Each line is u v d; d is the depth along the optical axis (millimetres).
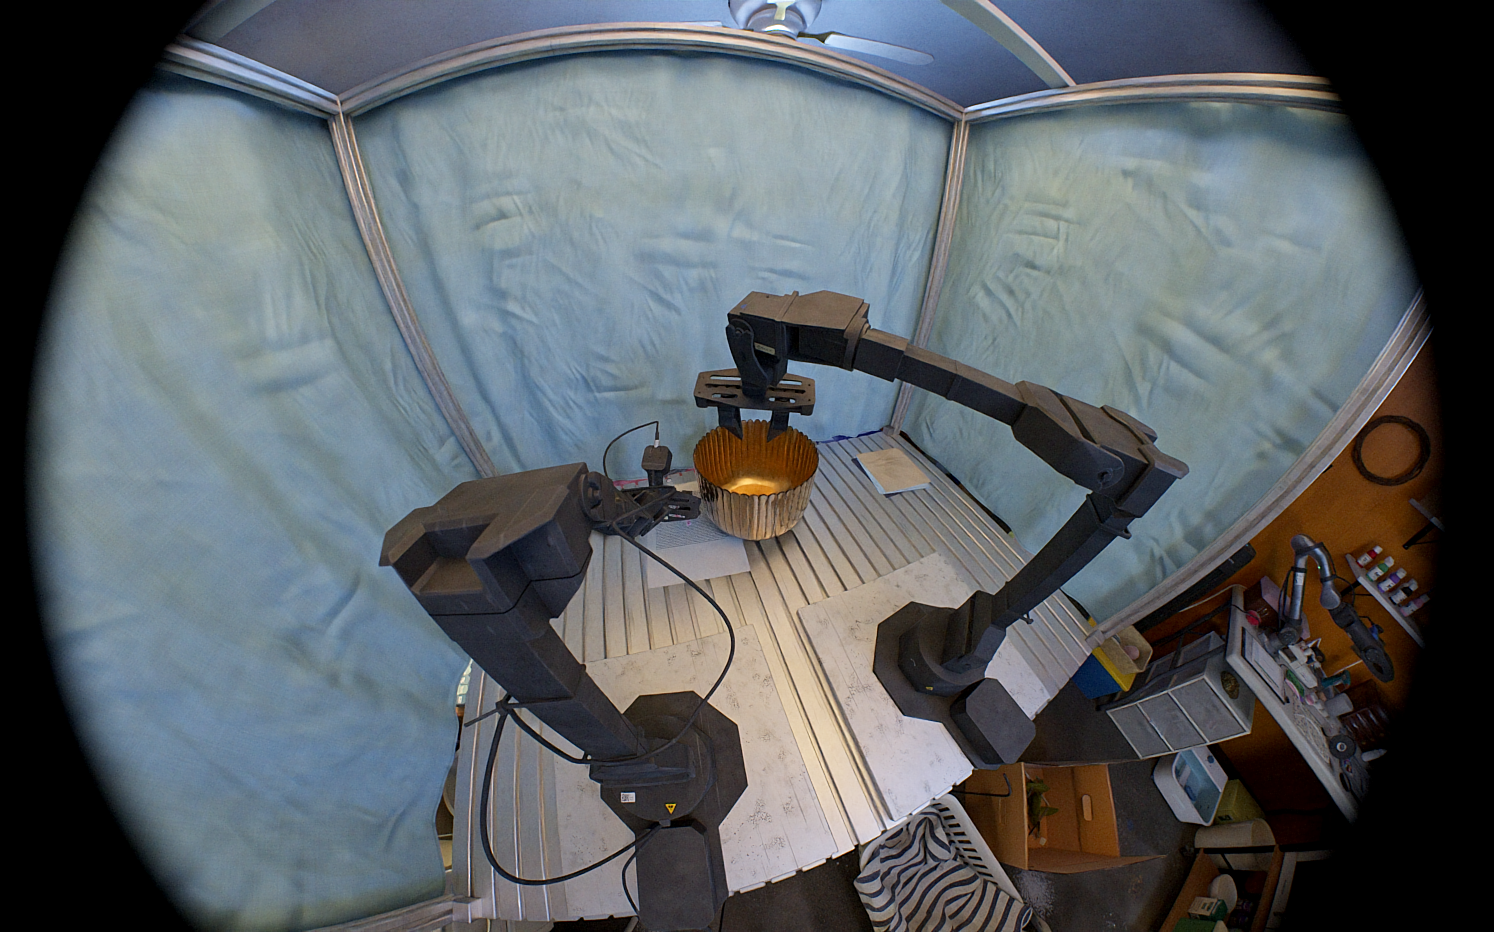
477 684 372
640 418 681
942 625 368
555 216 381
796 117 360
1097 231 260
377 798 142
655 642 465
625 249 456
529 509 102
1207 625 501
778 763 308
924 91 308
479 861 173
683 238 477
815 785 292
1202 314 157
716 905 164
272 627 116
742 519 528
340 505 235
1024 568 243
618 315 523
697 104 321
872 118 372
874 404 895
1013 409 160
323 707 135
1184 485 226
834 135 397
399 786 176
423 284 358
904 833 575
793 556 599
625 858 210
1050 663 355
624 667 414
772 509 508
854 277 607
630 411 663
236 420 106
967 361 638
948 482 752
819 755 330
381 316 321
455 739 293
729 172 408
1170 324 206
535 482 135
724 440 679
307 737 104
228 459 97
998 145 338
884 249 571
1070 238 311
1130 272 239
